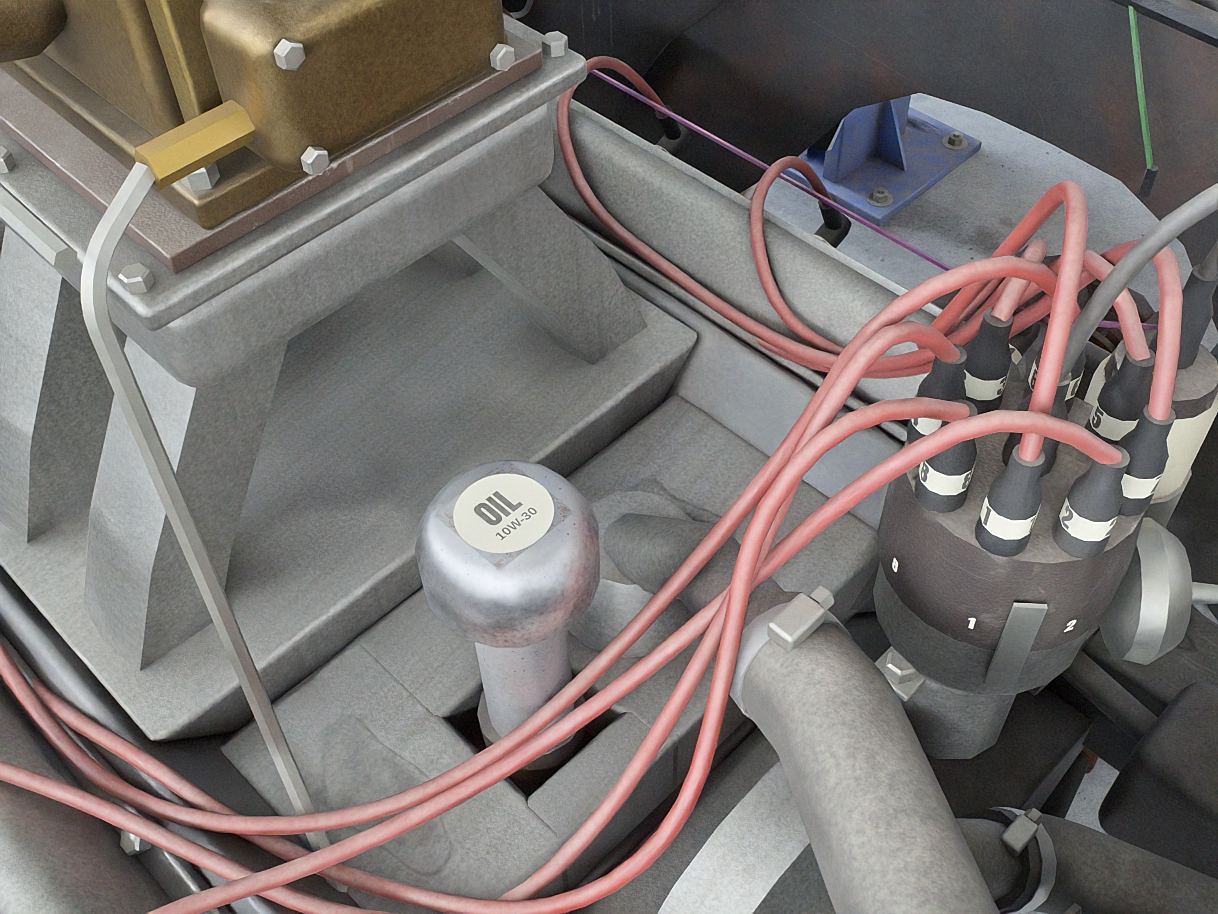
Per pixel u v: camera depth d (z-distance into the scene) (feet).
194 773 1.781
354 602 1.931
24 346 1.844
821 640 1.498
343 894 1.711
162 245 1.418
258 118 1.315
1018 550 1.538
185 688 1.826
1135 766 2.632
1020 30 2.734
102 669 1.849
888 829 1.293
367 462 2.095
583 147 2.527
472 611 1.493
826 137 5.042
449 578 1.491
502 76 1.627
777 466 1.596
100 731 1.767
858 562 2.042
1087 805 5.205
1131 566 1.745
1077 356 1.467
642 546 1.818
